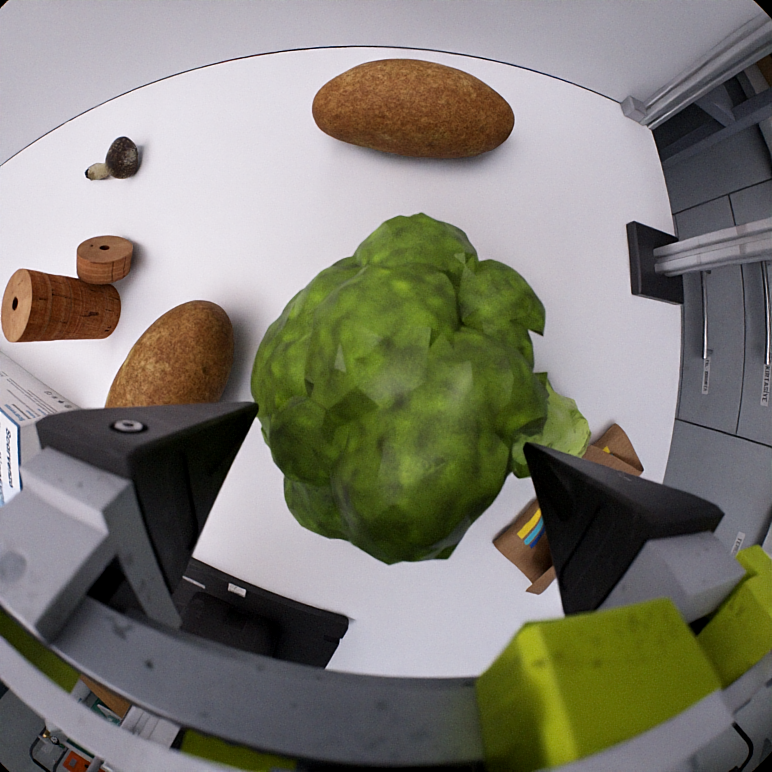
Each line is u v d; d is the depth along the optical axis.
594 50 0.138
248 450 0.217
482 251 0.207
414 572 0.231
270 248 0.203
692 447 0.494
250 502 0.221
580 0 0.092
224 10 0.119
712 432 0.441
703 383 0.473
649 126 0.190
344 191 0.200
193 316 0.156
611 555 0.050
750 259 0.112
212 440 0.069
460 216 0.204
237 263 0.203
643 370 0.219
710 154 0.336
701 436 0.471
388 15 0.146
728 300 0.391
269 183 0.197
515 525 0.220
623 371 0.219
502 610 0.239
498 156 0.199
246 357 0.210
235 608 0.219
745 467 0.345
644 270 0.198
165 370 0.146
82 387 0.208
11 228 0.184
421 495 0.072
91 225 0.193
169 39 0.131
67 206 0.188
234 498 0.221
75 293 0.152
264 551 0.226
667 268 0.184
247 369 0.211
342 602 0.233
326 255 0.204
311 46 0.179
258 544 0.225
